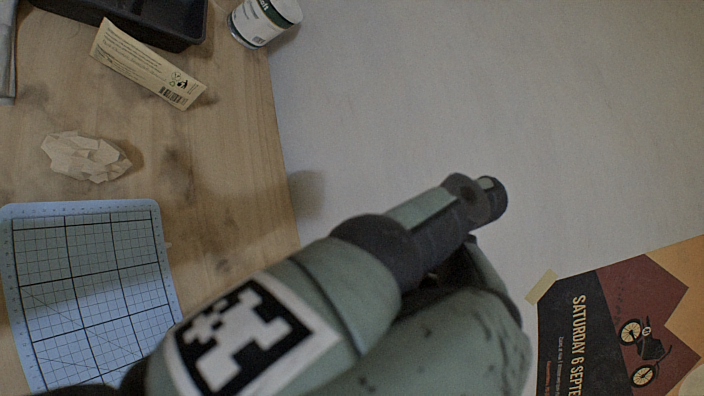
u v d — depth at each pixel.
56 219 0.139
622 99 0.215
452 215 0.055
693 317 0.144
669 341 0.163
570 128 0.270
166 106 0.275
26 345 0.090
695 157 0.151
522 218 0.318
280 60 0.540
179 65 0.299
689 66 0.139
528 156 0.310
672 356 0.155
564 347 0.267
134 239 0.211
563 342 0.269
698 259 0.148
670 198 0.180
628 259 0.220
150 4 0.245
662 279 0.183
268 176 0.439
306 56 0.503
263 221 0.403
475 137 0.351
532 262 0.309
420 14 0.375
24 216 0.113
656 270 0.190
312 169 0.501
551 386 0.269
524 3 0.277
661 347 0.169
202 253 0.289
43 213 0.129
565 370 0.260
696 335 0.137
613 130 0.230
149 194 0.240
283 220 0.448
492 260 0.342
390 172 0.424
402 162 0.413
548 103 0.285
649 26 0.165
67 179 0.155
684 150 0.162
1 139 0.099
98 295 0.160
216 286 0.294
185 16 0.306
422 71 0.385
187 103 0.288
